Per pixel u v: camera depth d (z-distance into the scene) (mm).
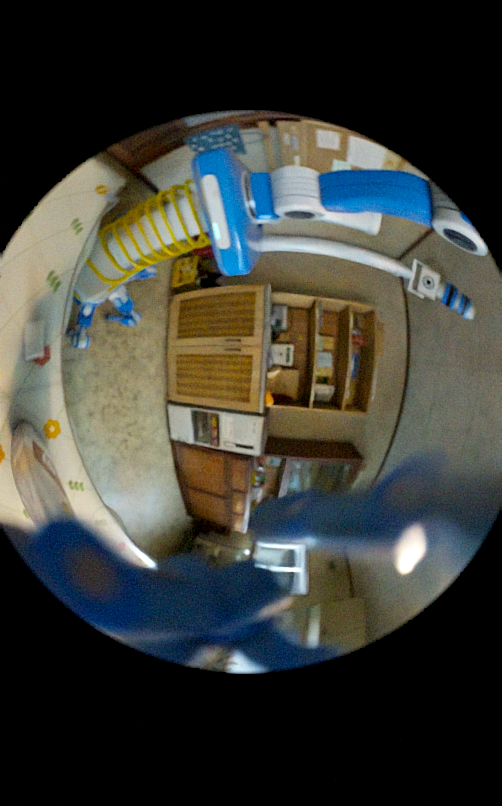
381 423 1257
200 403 1171
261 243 328
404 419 1095
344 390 1081
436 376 670
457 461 319
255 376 1043
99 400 636
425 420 781
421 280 202
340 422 1365
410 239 423
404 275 247
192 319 1061
